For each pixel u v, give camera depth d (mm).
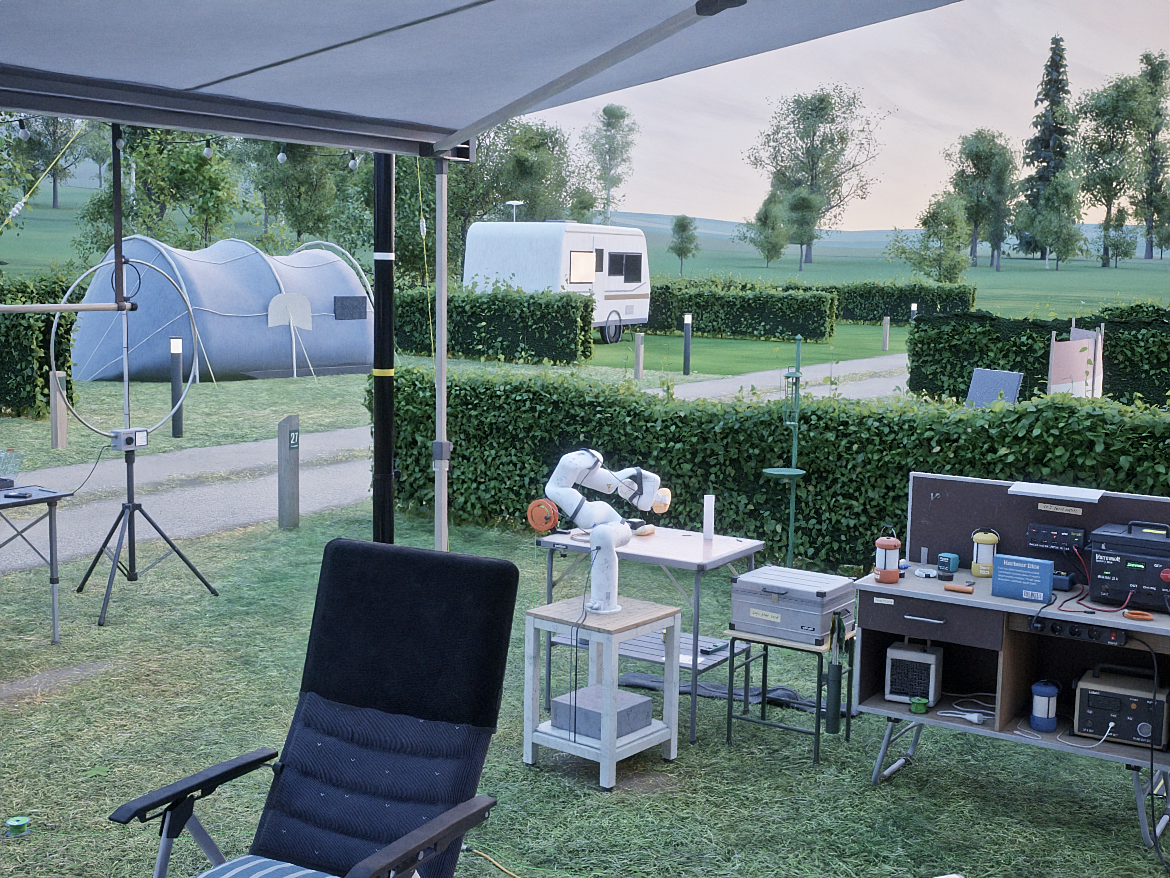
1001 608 4640
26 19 2370
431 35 2779
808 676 6316
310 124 3404
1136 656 4883
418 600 3286
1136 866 4389
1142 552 4597
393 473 4338
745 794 4911
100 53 2646
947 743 5489
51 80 2791
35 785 4865
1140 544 4596
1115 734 4610
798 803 4843
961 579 5003
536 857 4371
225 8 2431
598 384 8923
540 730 5097
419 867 3078
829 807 4803
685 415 8481
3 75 2703
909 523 5275
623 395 8805
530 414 9078
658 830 4591
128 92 2950
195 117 3105
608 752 4881
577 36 2904
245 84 3033
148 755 5177
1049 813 4806
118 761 5106
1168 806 4818
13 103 2726
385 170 4202
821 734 5542
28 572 8016
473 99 3434
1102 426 7176
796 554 8188
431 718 3224
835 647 5007
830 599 5192
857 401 8178
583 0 2630
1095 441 7095
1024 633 4884
